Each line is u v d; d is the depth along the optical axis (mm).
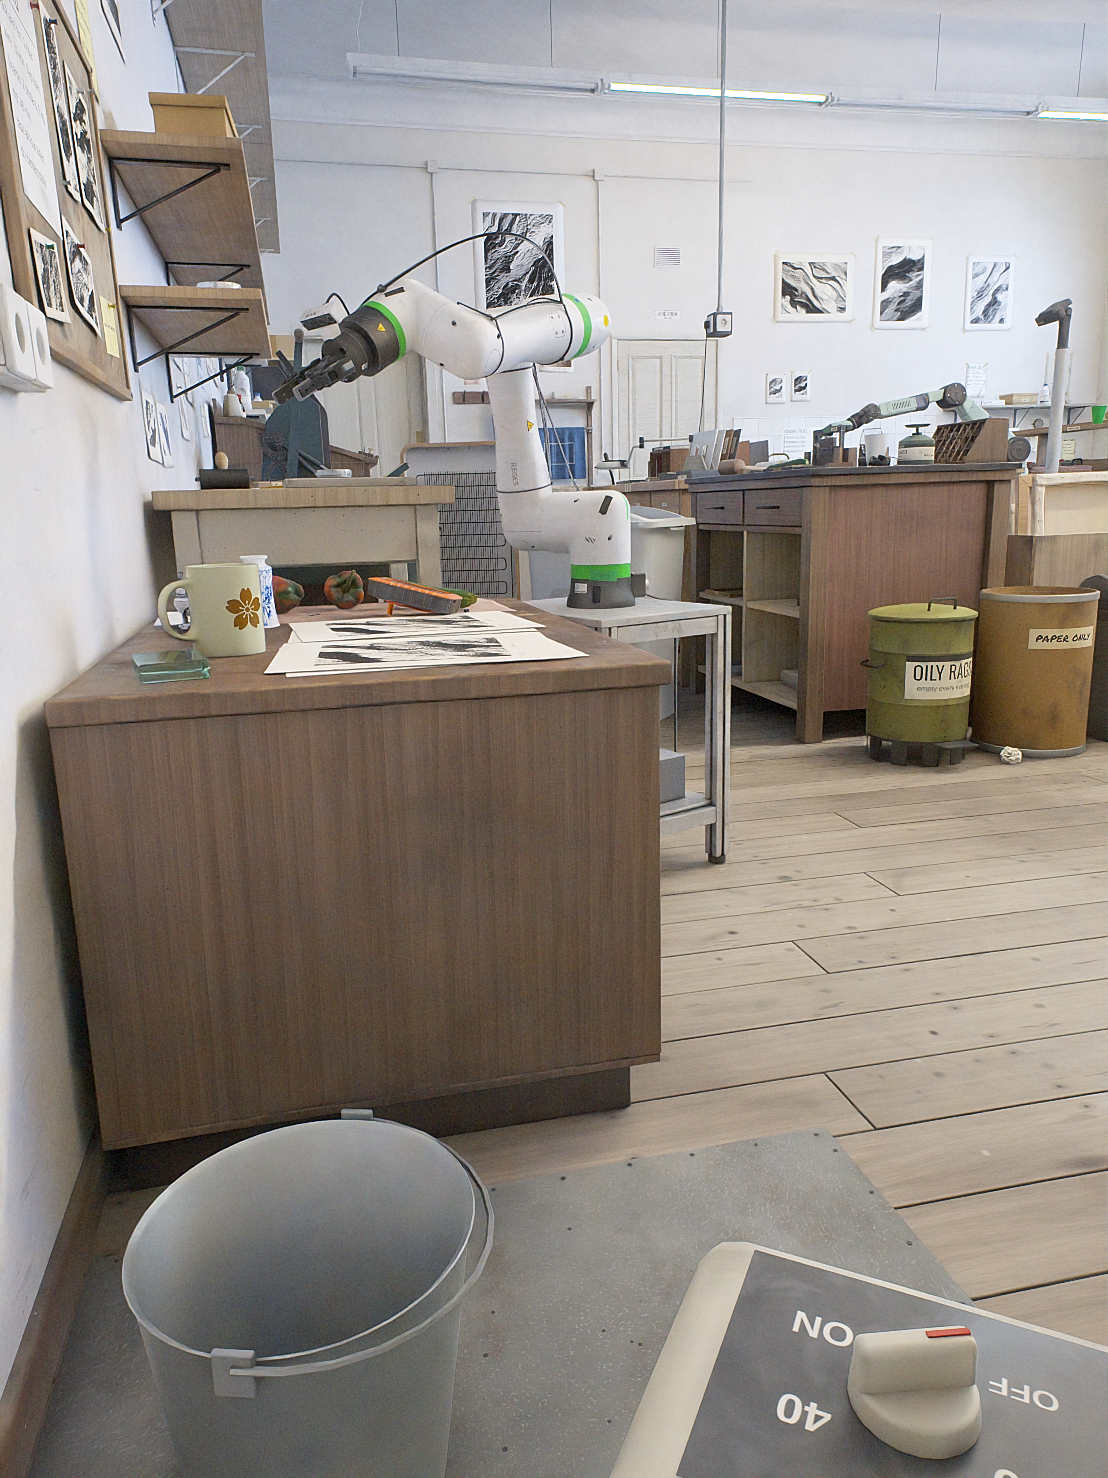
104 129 1965
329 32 6951
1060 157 9301
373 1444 764
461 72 6233
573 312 1987
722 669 2240
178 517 2134
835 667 3450
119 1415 963
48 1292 1036
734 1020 1638
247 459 4030
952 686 3072
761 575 3841
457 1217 889
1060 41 7494
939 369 9455
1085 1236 1156
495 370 1809
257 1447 737
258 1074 1257
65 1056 1192
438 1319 749
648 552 3637
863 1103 1409
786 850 2417
